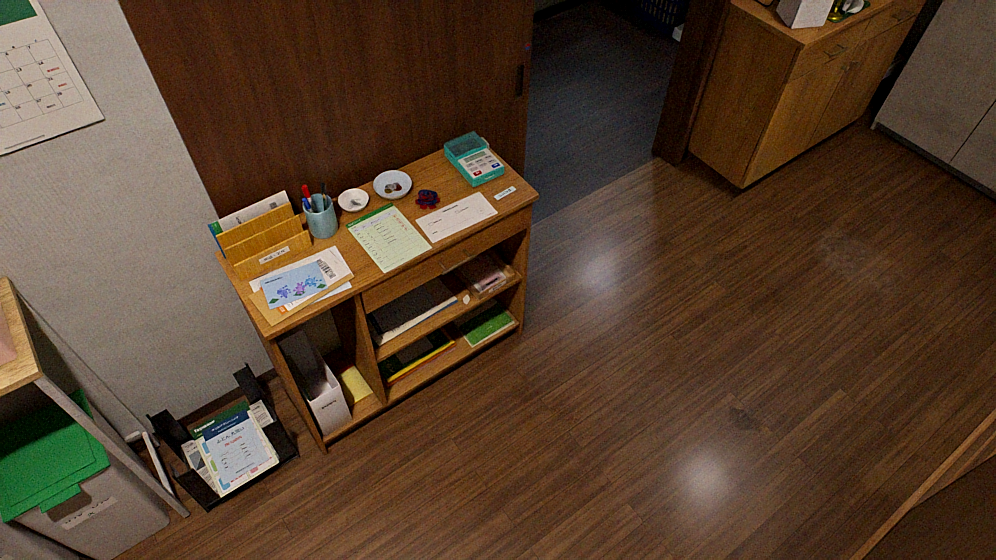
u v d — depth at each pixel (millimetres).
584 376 2373
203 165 1561
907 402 2335
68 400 1441
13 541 1635
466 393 2321
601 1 4006
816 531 2046
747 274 2686
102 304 1696
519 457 2177
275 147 1652
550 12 3915
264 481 2109
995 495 1334
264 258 1661
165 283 1775
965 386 2380
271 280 1661
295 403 2090
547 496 2097
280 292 1638
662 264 2710
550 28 3806
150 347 1893
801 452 2208
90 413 1728
